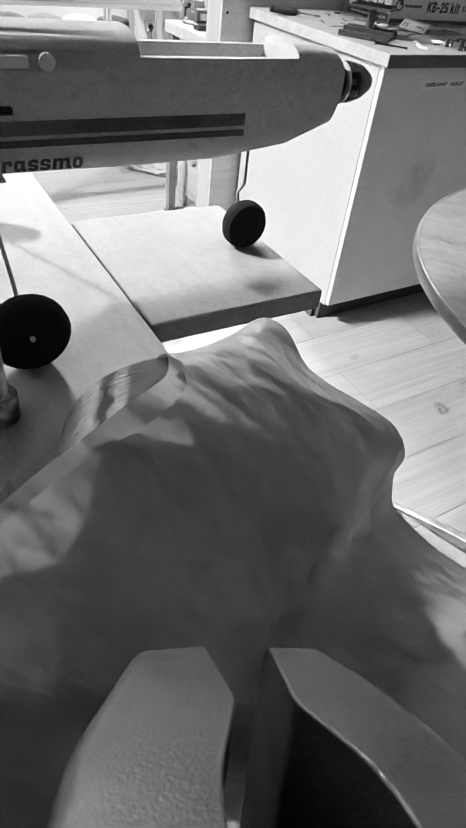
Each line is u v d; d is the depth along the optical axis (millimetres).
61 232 652
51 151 466
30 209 689
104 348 495
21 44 416
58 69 432
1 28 413
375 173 1707
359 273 1953
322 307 2058
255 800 132
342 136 1693
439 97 1650
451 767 92
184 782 84
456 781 89
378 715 106
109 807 78
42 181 2779
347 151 1691
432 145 1754
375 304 2198
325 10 2005
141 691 108
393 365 1903
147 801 80
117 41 449
